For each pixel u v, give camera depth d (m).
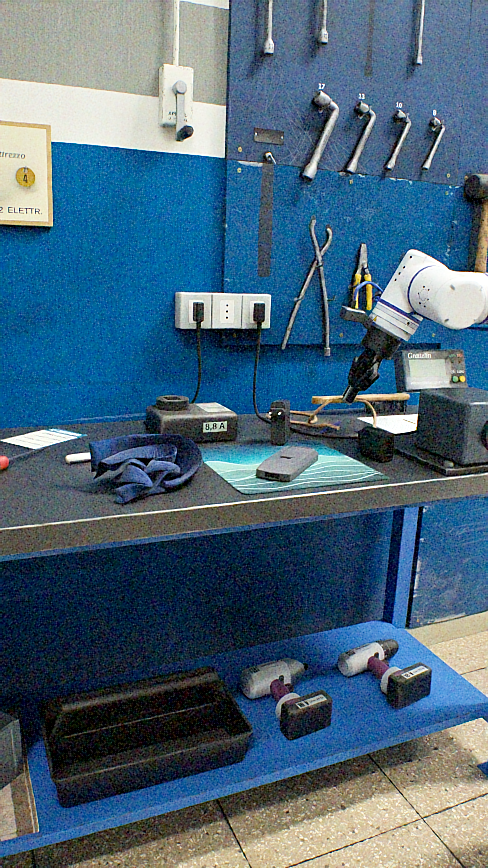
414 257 1.297
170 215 1.421
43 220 1.308
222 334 1.520
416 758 1.558
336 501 1.047
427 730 1.428
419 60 1.523
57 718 1.234
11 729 1.196
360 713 1.464
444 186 1.657
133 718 1.416
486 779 1.491
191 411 1.313
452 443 1.176
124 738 1.304
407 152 1.591
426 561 1.955
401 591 1.840
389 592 1.859
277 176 1.476
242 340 1.542
